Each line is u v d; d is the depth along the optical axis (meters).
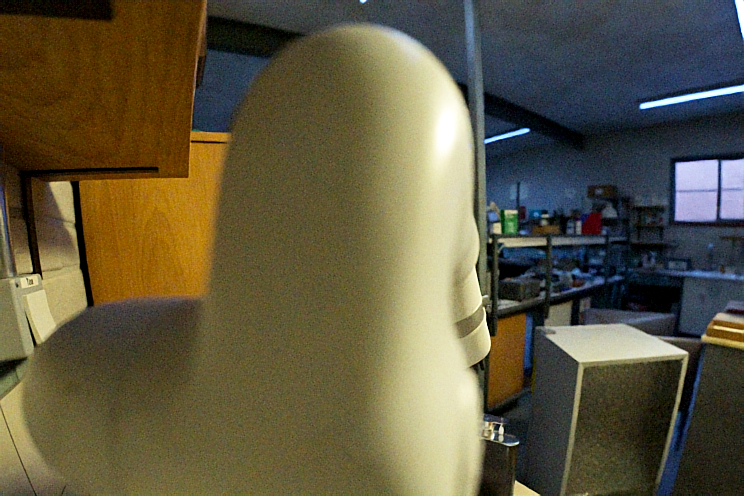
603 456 1.175
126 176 0.382
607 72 2.718
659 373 1.109
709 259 3.721
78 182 0.473
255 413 0.058
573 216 5.027
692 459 1.143
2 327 0.198
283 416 0.058
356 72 0.068
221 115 3.507
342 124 0.064
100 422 0.066
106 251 0.481
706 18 1.701
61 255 0.389
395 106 0.067
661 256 4.235
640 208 4.360
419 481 0.058
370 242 0.062
